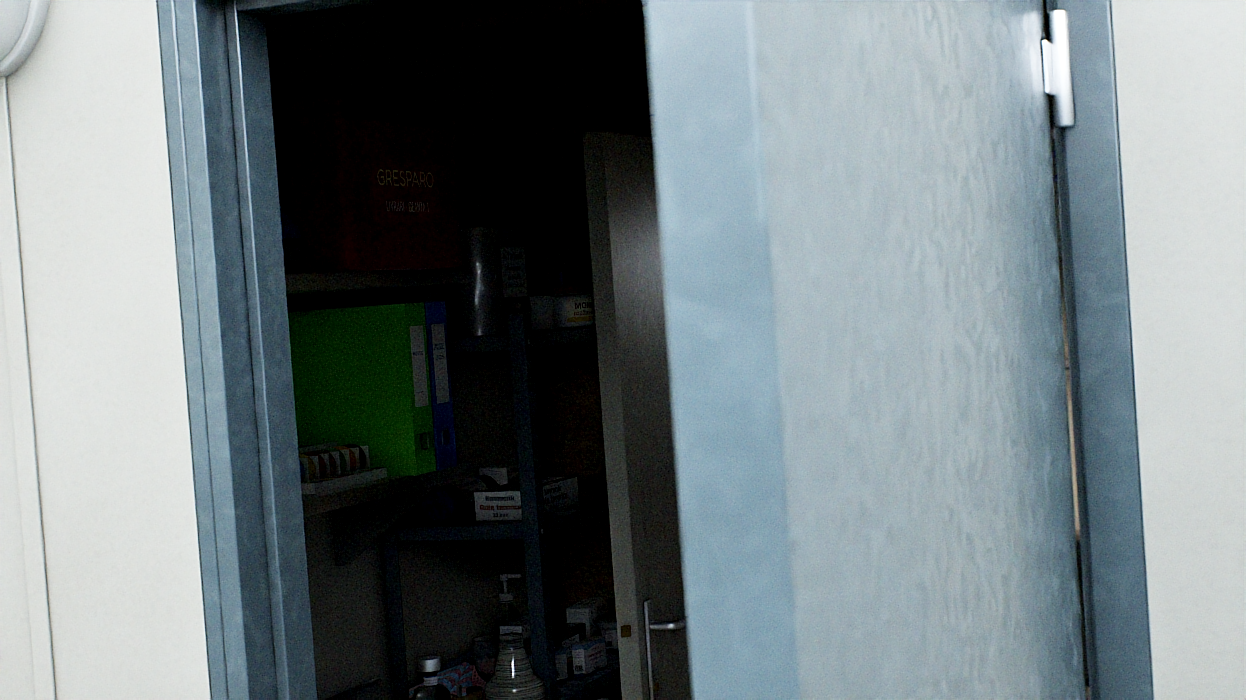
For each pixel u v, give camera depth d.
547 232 4.535
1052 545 1.367
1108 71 1.472
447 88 4.273
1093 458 1.494
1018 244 1.296
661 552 3.738
